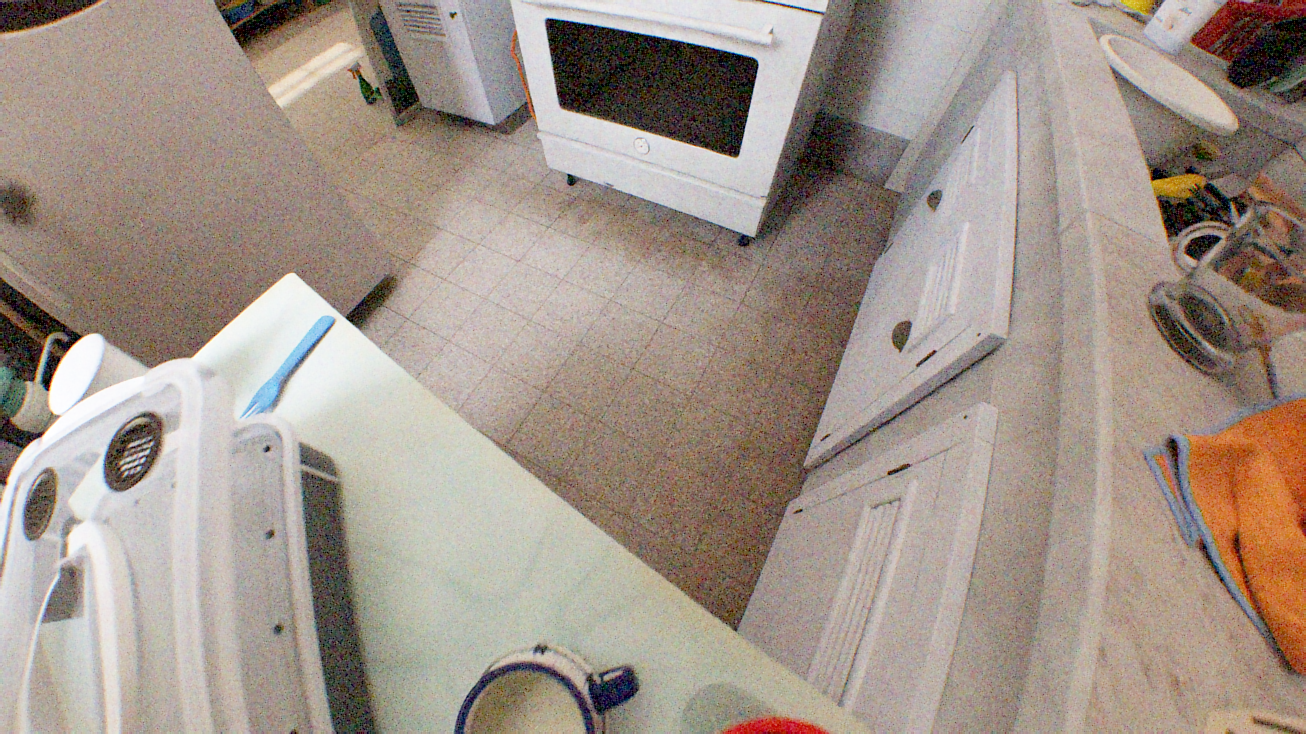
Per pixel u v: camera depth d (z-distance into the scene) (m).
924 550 0.371
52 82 0.415
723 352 1.301
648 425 1.196
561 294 1.429
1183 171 0.543
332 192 1.072
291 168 0.944
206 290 0.884
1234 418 0.209
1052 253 0.403
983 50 1.065
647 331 1.346
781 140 1.046
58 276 0.572
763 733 0.170
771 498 1.090
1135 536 0.186
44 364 0.584
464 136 1.911
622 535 1.059
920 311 0.665
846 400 0.885
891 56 1.259
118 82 0.528
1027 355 0.377
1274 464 0.163
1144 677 0.154
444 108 1.844
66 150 0.491
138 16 0.491
